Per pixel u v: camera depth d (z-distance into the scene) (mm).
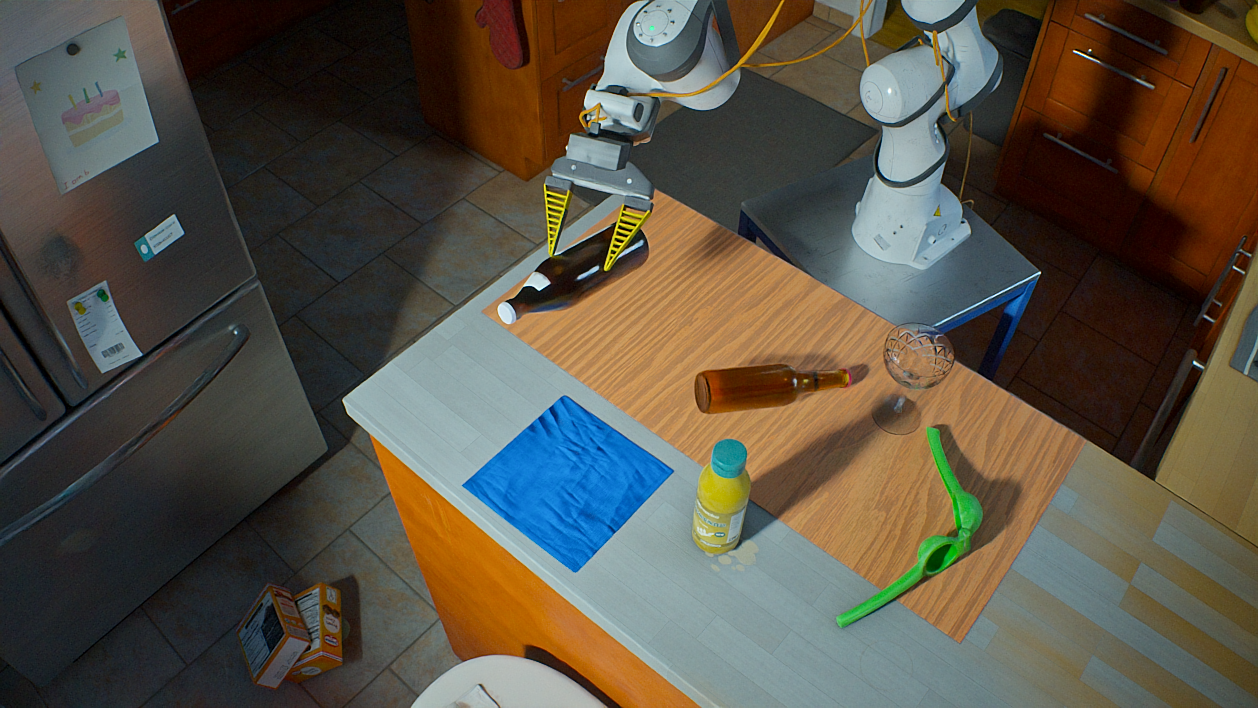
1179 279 2661
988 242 1642
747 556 1176
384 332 2634
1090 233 2890
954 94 1353
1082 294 2769
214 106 3365
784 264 1512
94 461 1668
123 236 1486
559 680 1361
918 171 1464
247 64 3552
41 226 1343
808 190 1722
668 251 1528
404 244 2866
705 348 1396
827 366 1377
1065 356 2606
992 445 1287
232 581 2123
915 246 1570
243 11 3413
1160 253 2659
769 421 1312
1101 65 2403
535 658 1530
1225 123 2279
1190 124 2351
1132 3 2239
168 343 1695
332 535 2214
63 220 1372
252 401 1953
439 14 2808
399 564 2169
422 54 3009
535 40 2593
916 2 1280
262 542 2194
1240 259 2279
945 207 1571
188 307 1684
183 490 1910
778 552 1182
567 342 1401
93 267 1465
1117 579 1149
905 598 1137
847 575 1160
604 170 1191
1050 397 2511
